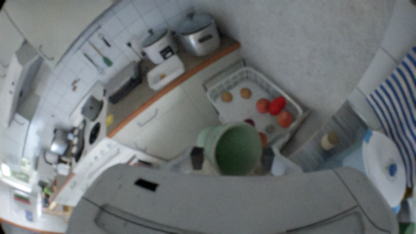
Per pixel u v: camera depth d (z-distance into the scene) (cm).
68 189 79.0
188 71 71.8
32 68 29.7
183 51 78.9
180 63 72.7
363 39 15.3
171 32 79.7
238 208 5.5
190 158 11.4
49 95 64.1
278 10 34.5
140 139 92.2
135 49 94.4
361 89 22.7
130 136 84.6
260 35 53.2
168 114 89.7
